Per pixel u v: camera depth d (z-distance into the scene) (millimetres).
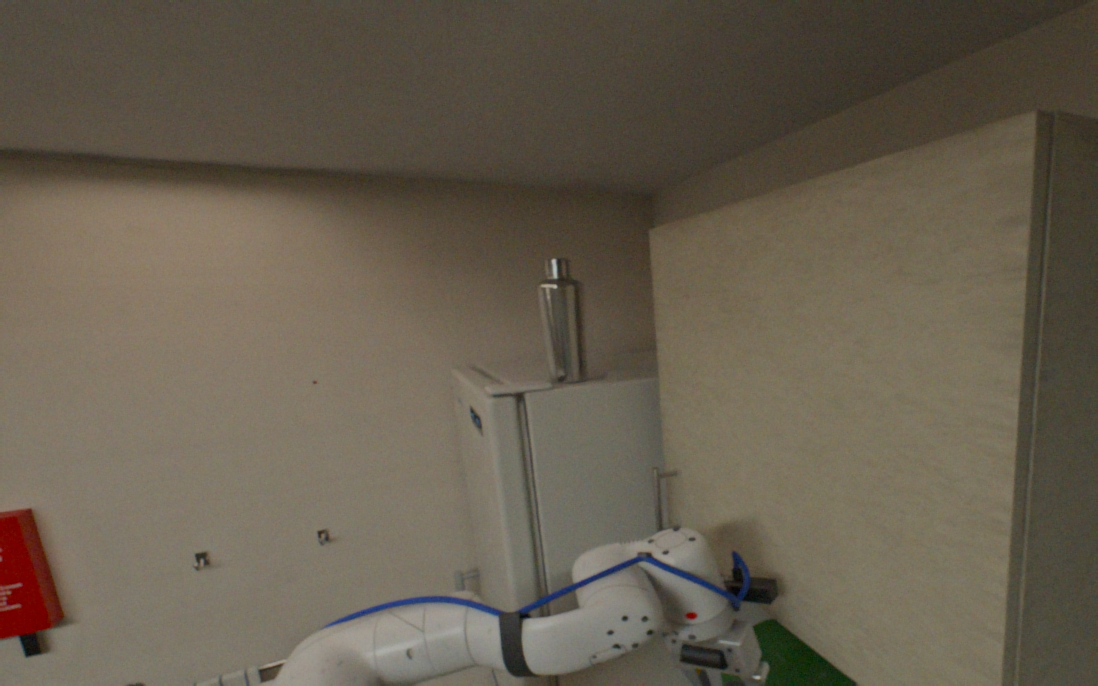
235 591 1196
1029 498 415
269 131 895
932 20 608
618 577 519
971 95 706
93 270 1020
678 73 725
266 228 1133
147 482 1100
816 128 951
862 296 505
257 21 560
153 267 1059
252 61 648
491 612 477
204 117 822
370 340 1252
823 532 602
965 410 429
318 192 1167
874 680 564
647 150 1087
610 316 1524
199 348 1109
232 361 1137
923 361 457
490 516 998
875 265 487
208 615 1179
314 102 780
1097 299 420
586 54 661
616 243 1502
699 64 700
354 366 1244
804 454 611
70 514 1052
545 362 1317
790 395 618
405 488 1333
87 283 1018
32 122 817
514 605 911
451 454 1373
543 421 887
